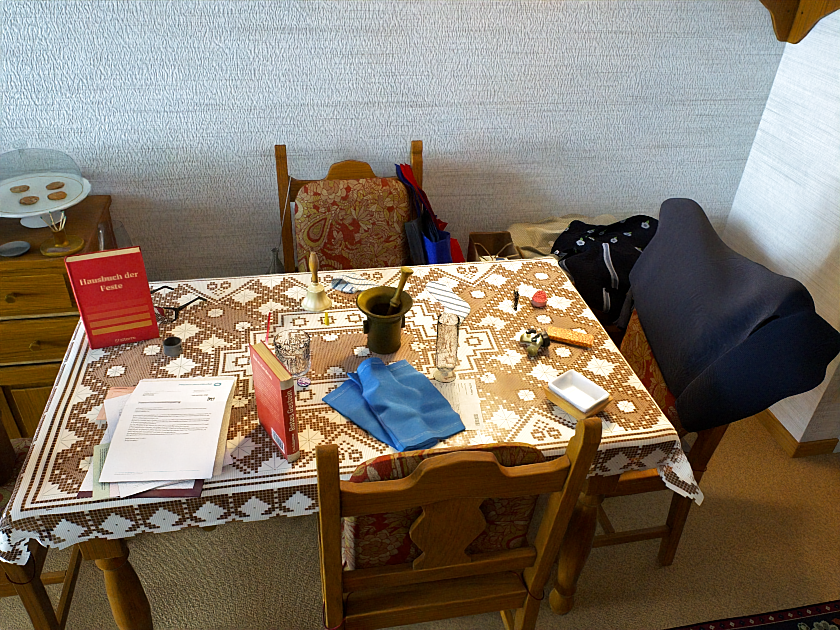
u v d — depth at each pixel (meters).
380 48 2.109
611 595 1.977
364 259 2.275
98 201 2.143
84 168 2.146
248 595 1.929
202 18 1.966
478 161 2.391
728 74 2.383
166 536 2.081
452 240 2.330
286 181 2.166
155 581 1.953
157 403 1.428
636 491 1.822
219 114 2.130
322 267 2.256
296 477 1.323
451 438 1.427
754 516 2.240
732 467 2.419
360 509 1.163
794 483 2.368
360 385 1.529
